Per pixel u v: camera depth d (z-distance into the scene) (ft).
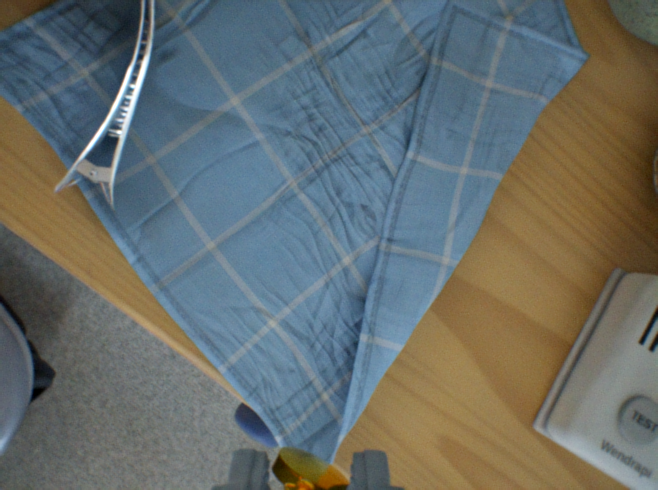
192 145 1.245
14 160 1.170
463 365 1.409
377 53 1.336
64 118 1.185
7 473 3.659
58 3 1.178
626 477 1.391
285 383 1.305
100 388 3.767
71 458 3.739
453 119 1.364
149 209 1.225
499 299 1.427
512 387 1.441
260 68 1.272
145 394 3.832
